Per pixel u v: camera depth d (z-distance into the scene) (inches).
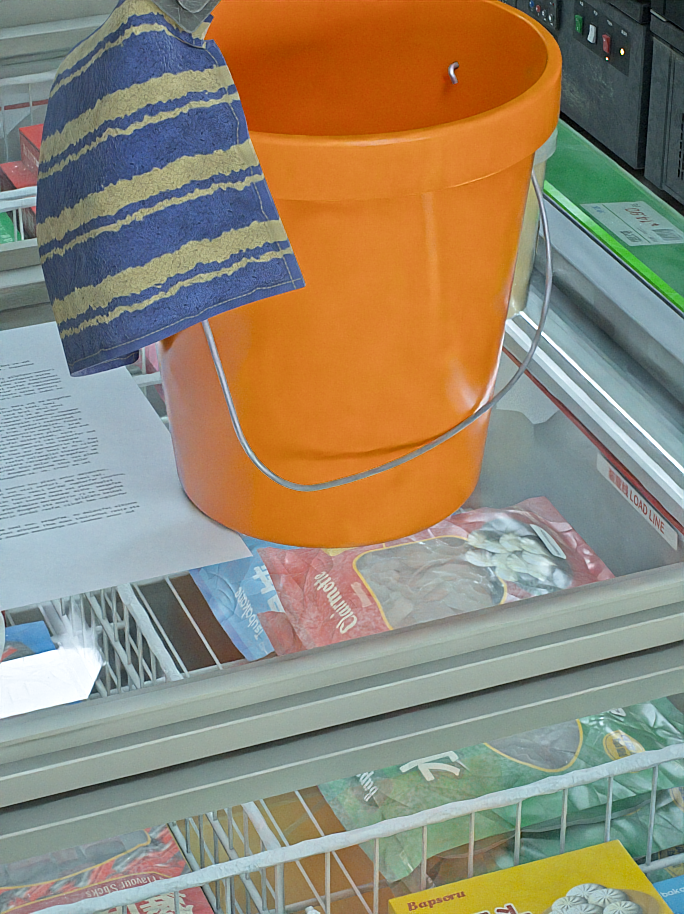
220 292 48.87
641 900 53.02
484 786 55.59
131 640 70.49
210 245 48.49
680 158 145.44
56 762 47.35
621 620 51.62
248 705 48.98
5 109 89.09
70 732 47.62
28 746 47.38
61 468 57.44
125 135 47.62
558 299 69.02
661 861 56.46
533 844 56.85
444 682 50.15
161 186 47.97
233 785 48.61
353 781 56.50
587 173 73.16
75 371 51.18
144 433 58.90
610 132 153.60
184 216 48.22
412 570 63.01
